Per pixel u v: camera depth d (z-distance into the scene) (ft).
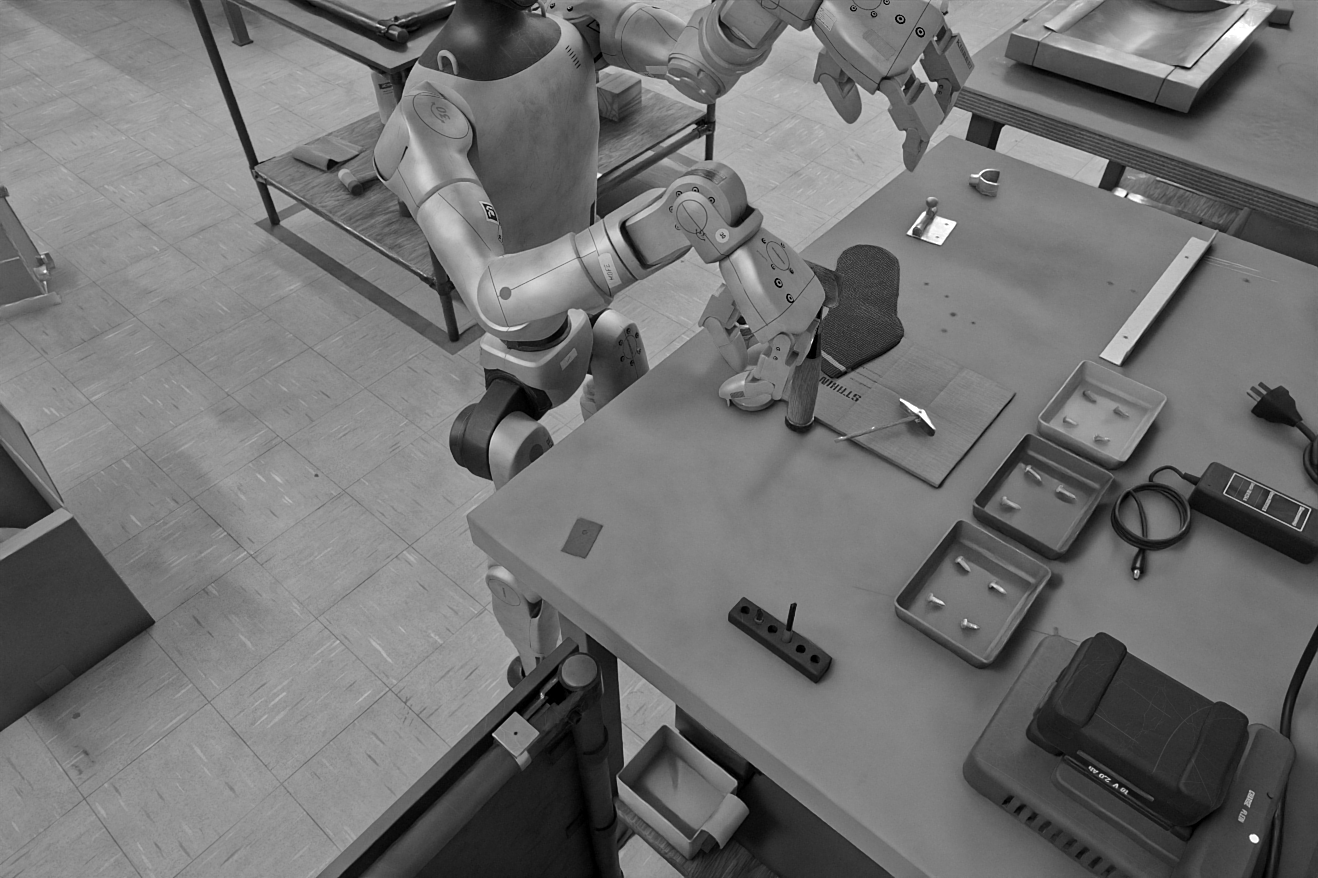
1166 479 2.823
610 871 3.297
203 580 5.866
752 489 2.791
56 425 6.825
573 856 3.185
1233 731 1.882
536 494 2.775
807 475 2.831
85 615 5.213
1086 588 2.544
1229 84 4.325
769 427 2.974
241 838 4.751
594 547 2.638
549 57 2.891
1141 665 1.997
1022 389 3.102
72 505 6.292
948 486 2.801
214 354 7.383
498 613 4.648
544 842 2.880
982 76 4.377
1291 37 4.694
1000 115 4.275
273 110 10.248
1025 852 2.053
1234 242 3.706
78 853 4.698
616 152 8.350
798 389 2.822
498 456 3.592
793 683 2.340
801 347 2.501
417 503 6.312
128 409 6.944
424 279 7.145
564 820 2.928
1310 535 2.556
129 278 8.084
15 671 5.034
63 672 5.286
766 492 2.783
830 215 8.805
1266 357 3.218
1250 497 2.650
